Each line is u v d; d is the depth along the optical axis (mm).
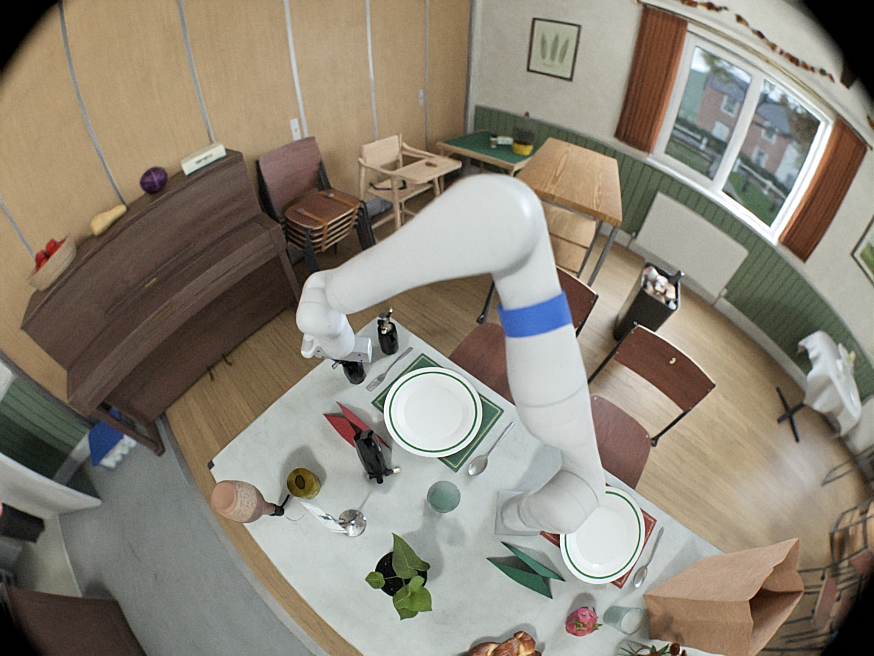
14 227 394
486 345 1293
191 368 1525
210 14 642
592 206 1053
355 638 445
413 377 839
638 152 1898
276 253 1405
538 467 705
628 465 950
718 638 185
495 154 2086
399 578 486
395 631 463
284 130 1527
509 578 540
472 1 1611
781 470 1099
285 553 560
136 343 957
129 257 916
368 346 647
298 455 718
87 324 829
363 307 398
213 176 1078
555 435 315
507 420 787
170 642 624
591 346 1836
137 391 1227
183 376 1494
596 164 1416
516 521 524
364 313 1988
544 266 297
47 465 828
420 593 372
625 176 2133
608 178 1290
